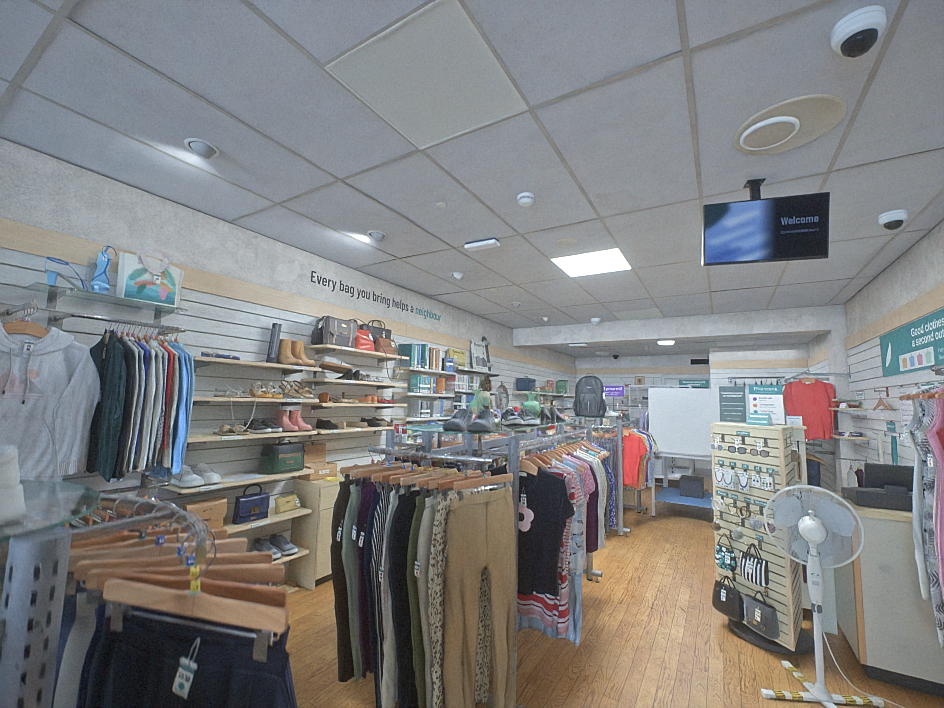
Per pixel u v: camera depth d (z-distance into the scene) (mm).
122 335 2170
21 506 629
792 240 2114
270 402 3216
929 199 2396
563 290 4597
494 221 2878
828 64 1478
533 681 2167
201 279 2804
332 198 2601
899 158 2011
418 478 1785
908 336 3173
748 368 7271
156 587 683
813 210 2077
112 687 663
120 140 2047
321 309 3650
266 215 2873
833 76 1530
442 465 2529
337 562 1891
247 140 2023
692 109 1726
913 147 1934
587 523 2549
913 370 3114
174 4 1318
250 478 2785
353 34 1416
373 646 1738
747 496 2718
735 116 1765
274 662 634
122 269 2333
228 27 1399
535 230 3006
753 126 1806
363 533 1743
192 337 2754
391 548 1667
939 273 2735
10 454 620
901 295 3322
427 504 1663
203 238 2852
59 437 1878
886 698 2081
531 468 2075
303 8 1323
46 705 496
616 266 3739
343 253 3603
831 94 1619
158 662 662
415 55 1494
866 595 2250
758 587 2606
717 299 4800
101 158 2211
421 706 1629
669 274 3932
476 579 1672
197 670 651
